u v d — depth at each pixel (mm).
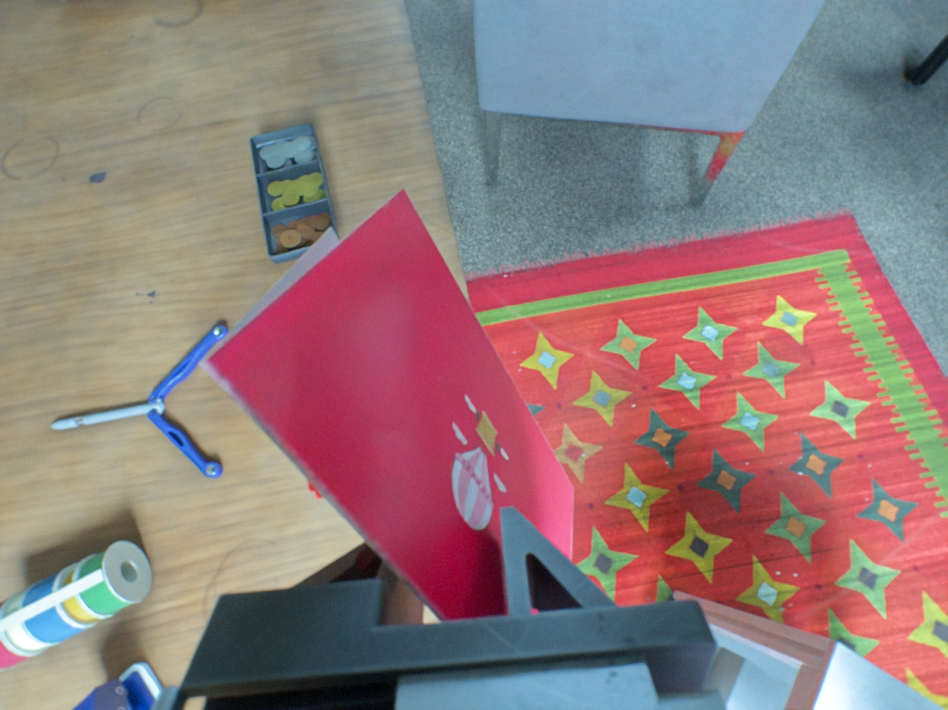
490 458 154
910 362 1289
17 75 724
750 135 1579
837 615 1087
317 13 753
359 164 645
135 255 605
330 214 580
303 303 98
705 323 1346
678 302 1371
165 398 537
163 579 471
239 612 86
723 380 1287
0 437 527
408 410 120
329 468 91
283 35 737
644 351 1322
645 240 1451
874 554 1128
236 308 574
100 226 622
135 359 555
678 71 1071
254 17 754
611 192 1516
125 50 736
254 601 87
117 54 733
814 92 1636
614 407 1270
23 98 707
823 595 1101
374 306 120
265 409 82
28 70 727
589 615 81
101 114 691
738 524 1159
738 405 1262
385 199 624
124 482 506
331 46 726
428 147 652
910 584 1104
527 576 126
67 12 771
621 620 79
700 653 78
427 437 125
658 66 1067
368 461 102
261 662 78
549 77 1133
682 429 1244
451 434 136
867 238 1431
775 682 835
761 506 1172
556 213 1494
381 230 135
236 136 669
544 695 73
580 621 80
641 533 1159
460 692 74
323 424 93
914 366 1285
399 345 125
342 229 609
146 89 706
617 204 1499
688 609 80
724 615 840
